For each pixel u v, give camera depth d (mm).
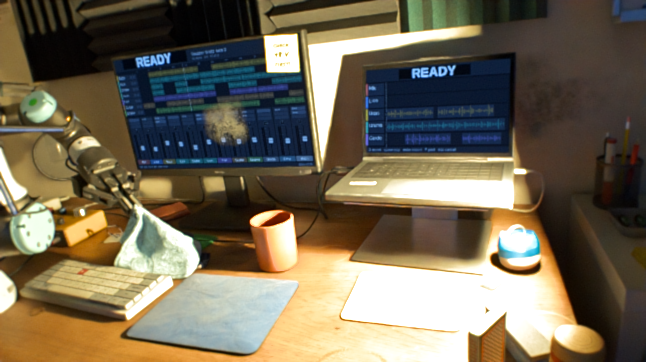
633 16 741
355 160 1086
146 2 1102
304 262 812
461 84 851
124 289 736
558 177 934
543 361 474
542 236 799
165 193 1339
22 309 753
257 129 972
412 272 732
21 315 733
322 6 948
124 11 1149
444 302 633
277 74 912
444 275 710
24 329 689
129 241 827
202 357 579
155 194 1355
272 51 899
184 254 811
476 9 855
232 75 949
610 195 828
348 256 815
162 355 592
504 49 889
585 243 793
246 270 808
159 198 1322
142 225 840
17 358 615
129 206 832
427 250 789
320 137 1098
